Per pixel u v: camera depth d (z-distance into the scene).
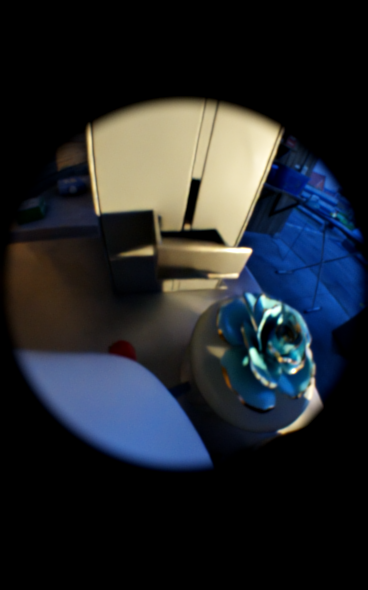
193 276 0.097
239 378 0.058
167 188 0.098
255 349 0.067
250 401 0.052
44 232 0.252
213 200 0.111
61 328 0.129
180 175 0.093
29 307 0.134
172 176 0.093
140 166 0.084
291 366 0.061
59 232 0.263
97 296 0.163
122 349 0.108
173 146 0.078
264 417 0.056
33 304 0.137
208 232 0.134
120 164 0.080
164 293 0.184
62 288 0.161
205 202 0.112
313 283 1.837
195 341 0.081
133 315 0.156
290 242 2.707
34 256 0.187
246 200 0.115
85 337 0.129
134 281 0.161
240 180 0.102
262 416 0.056
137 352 0.131
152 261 0.146
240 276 0.231
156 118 0.064
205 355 0.075
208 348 0.078
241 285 0.217
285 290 1.601
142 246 0.131
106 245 0.122
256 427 0.053
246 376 0.061
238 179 0.101
